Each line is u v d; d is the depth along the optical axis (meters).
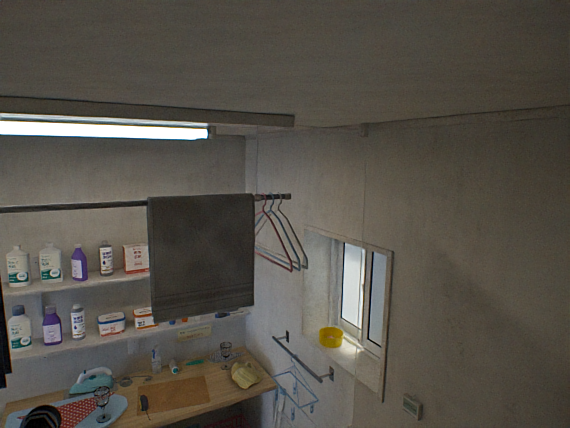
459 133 1.159
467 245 1.157
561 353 0.935
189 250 1.154
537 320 0.984
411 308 1.372
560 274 0.930
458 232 1.183
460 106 0.961
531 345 1.001
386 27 0.386
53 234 2.102
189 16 0.363
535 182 0.971
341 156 1.681
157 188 2.352
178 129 1.358
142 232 2.343
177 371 2.418
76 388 2.176
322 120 1.414
